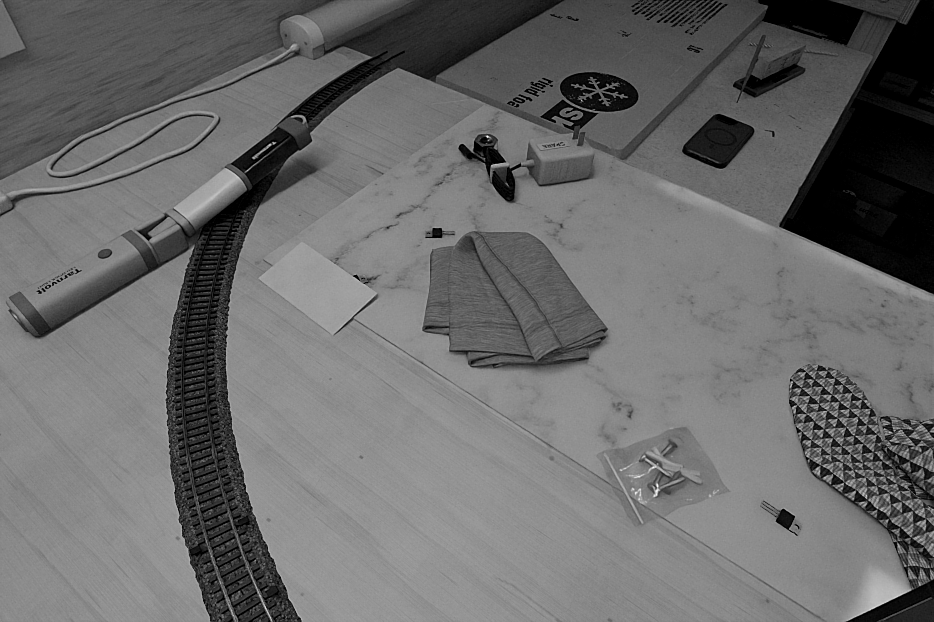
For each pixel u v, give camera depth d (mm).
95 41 623
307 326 493
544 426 435
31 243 547
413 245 559
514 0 1255
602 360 477
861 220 2185
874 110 2361
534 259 503
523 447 426
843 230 2245
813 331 506
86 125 658
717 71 1179
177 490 392
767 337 499
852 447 427
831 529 389
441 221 583
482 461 418
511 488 405
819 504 401
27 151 620
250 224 574
